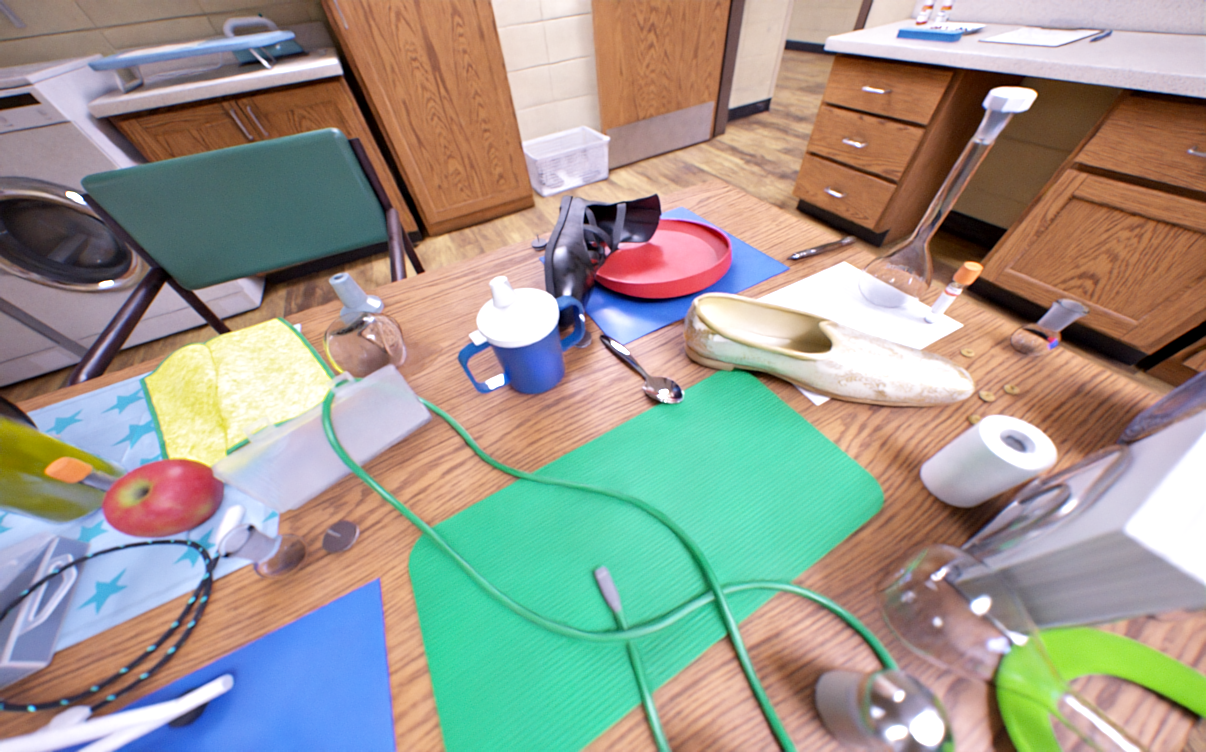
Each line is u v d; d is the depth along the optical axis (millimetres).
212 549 333
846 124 1628
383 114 1757
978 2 1449
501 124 2011
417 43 1657
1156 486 187
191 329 1827
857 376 355
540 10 2168
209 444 409
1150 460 218
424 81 1752
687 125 2772
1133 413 348
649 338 468
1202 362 1092
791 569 283
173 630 291
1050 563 208
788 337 431
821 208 1987
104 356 660
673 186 2456
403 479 365
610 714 237
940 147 1485
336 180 865
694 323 397
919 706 173
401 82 1718
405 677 262
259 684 264
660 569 290
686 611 264
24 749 200
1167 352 1270
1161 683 224
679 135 2794
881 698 179
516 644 266
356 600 295
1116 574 185
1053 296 1271
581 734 232
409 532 330
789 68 4286
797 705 236
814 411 378
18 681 279
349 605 293
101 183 733
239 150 781
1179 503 180
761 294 507
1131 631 247
